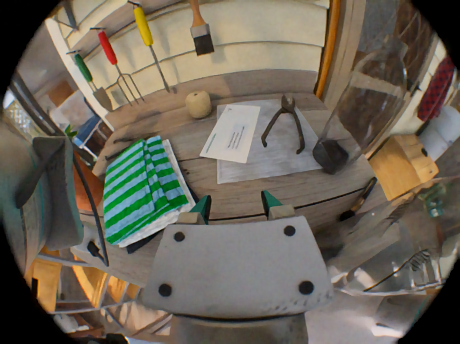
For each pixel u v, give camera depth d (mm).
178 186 241
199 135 346
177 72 367
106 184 241
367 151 855
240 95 447
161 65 335
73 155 73
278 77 391
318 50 315
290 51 332
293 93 436
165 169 263
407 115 486
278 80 401
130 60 279
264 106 388
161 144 316
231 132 330
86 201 211
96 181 256
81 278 333
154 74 353
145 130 406
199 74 386
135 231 184
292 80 399
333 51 296
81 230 63
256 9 217
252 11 223
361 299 124
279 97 422
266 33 279
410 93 308
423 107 328
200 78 386
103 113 399
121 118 433
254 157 281
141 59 290
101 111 388
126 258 177
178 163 300
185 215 86
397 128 622
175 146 334
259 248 55
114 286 499
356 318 95
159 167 263
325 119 339
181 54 321
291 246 53
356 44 232
